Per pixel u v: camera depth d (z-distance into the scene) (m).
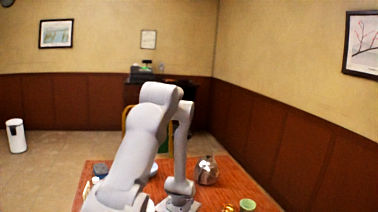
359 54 1.139
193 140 3.439
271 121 2.154
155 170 1.045
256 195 0.974
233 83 2.990
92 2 2.888
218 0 3.386
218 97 3.474
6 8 2.455
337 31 1.315
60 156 2.483
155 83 0.439
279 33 1.999
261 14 2.277
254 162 2.438
